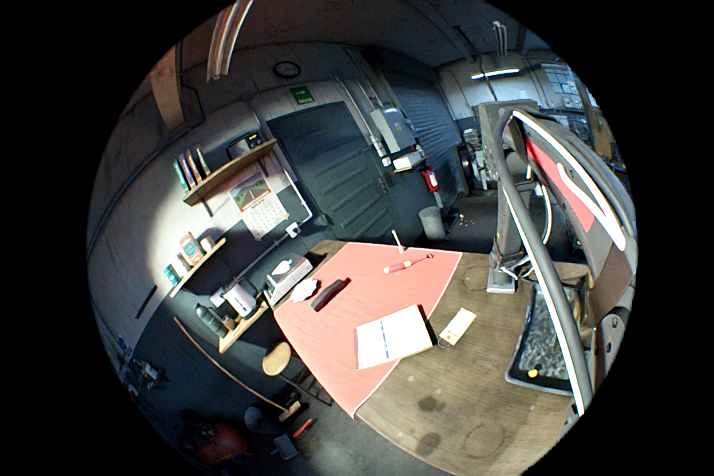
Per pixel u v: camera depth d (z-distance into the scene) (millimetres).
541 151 69
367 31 1004
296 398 1151
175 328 650
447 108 3086
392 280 655
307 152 1281
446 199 2741
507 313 321
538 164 83
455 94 3007
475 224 2131
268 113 995
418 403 265
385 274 703
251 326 1087
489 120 121
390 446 610
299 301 821
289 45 839
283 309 823
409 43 1439
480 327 342
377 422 257
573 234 806
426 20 696
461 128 3673
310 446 707
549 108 1262
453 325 391
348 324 570
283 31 584
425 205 2422
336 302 694
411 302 528
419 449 163
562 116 1067
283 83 987
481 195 2645
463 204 2703
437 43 1389
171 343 594
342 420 907
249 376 1026
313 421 941
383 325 490
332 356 479
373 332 484
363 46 1407
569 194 52
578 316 112
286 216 1238
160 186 548
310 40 932
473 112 3075
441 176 2628
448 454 125
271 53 773
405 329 444
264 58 758
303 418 981
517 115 69
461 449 122
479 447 104
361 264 844
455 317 406
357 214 1659
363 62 1489
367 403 311
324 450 665
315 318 667
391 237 1990
